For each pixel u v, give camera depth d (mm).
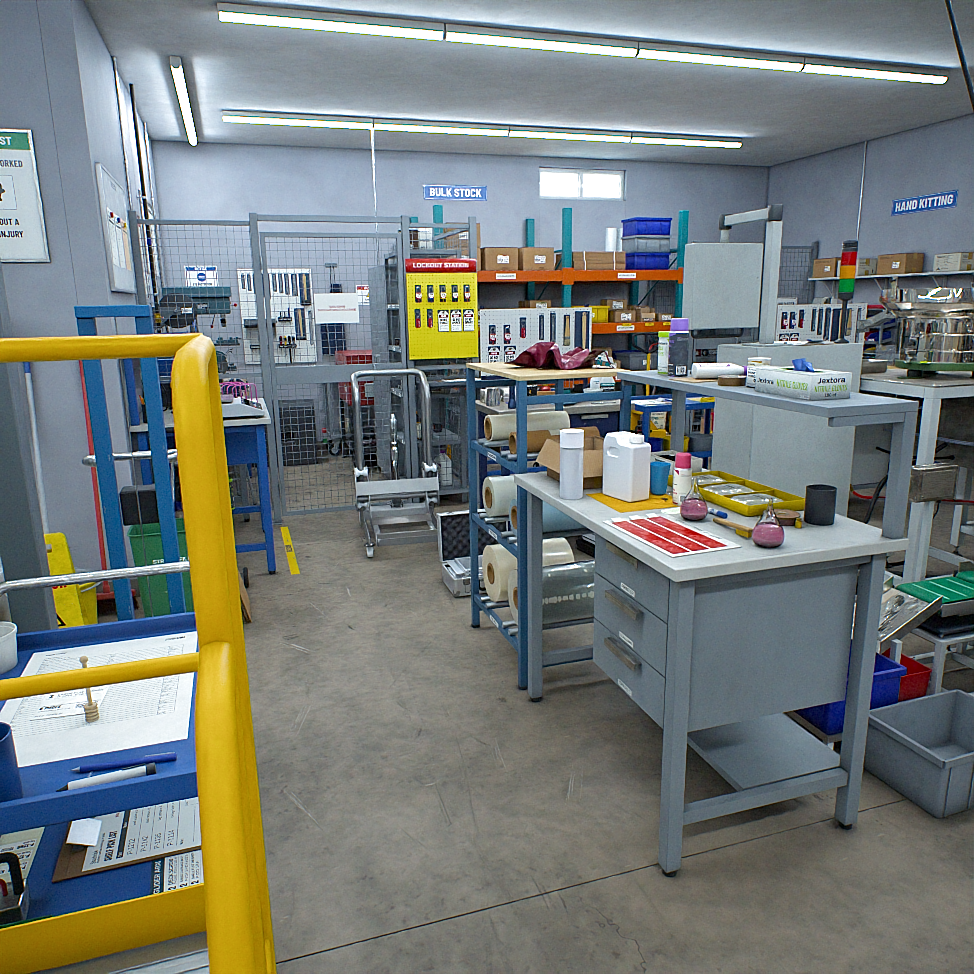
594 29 4457
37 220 3656
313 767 2603
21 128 3562
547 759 2626
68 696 1305
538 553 2860
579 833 2258
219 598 560
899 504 1996
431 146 7696
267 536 4428
